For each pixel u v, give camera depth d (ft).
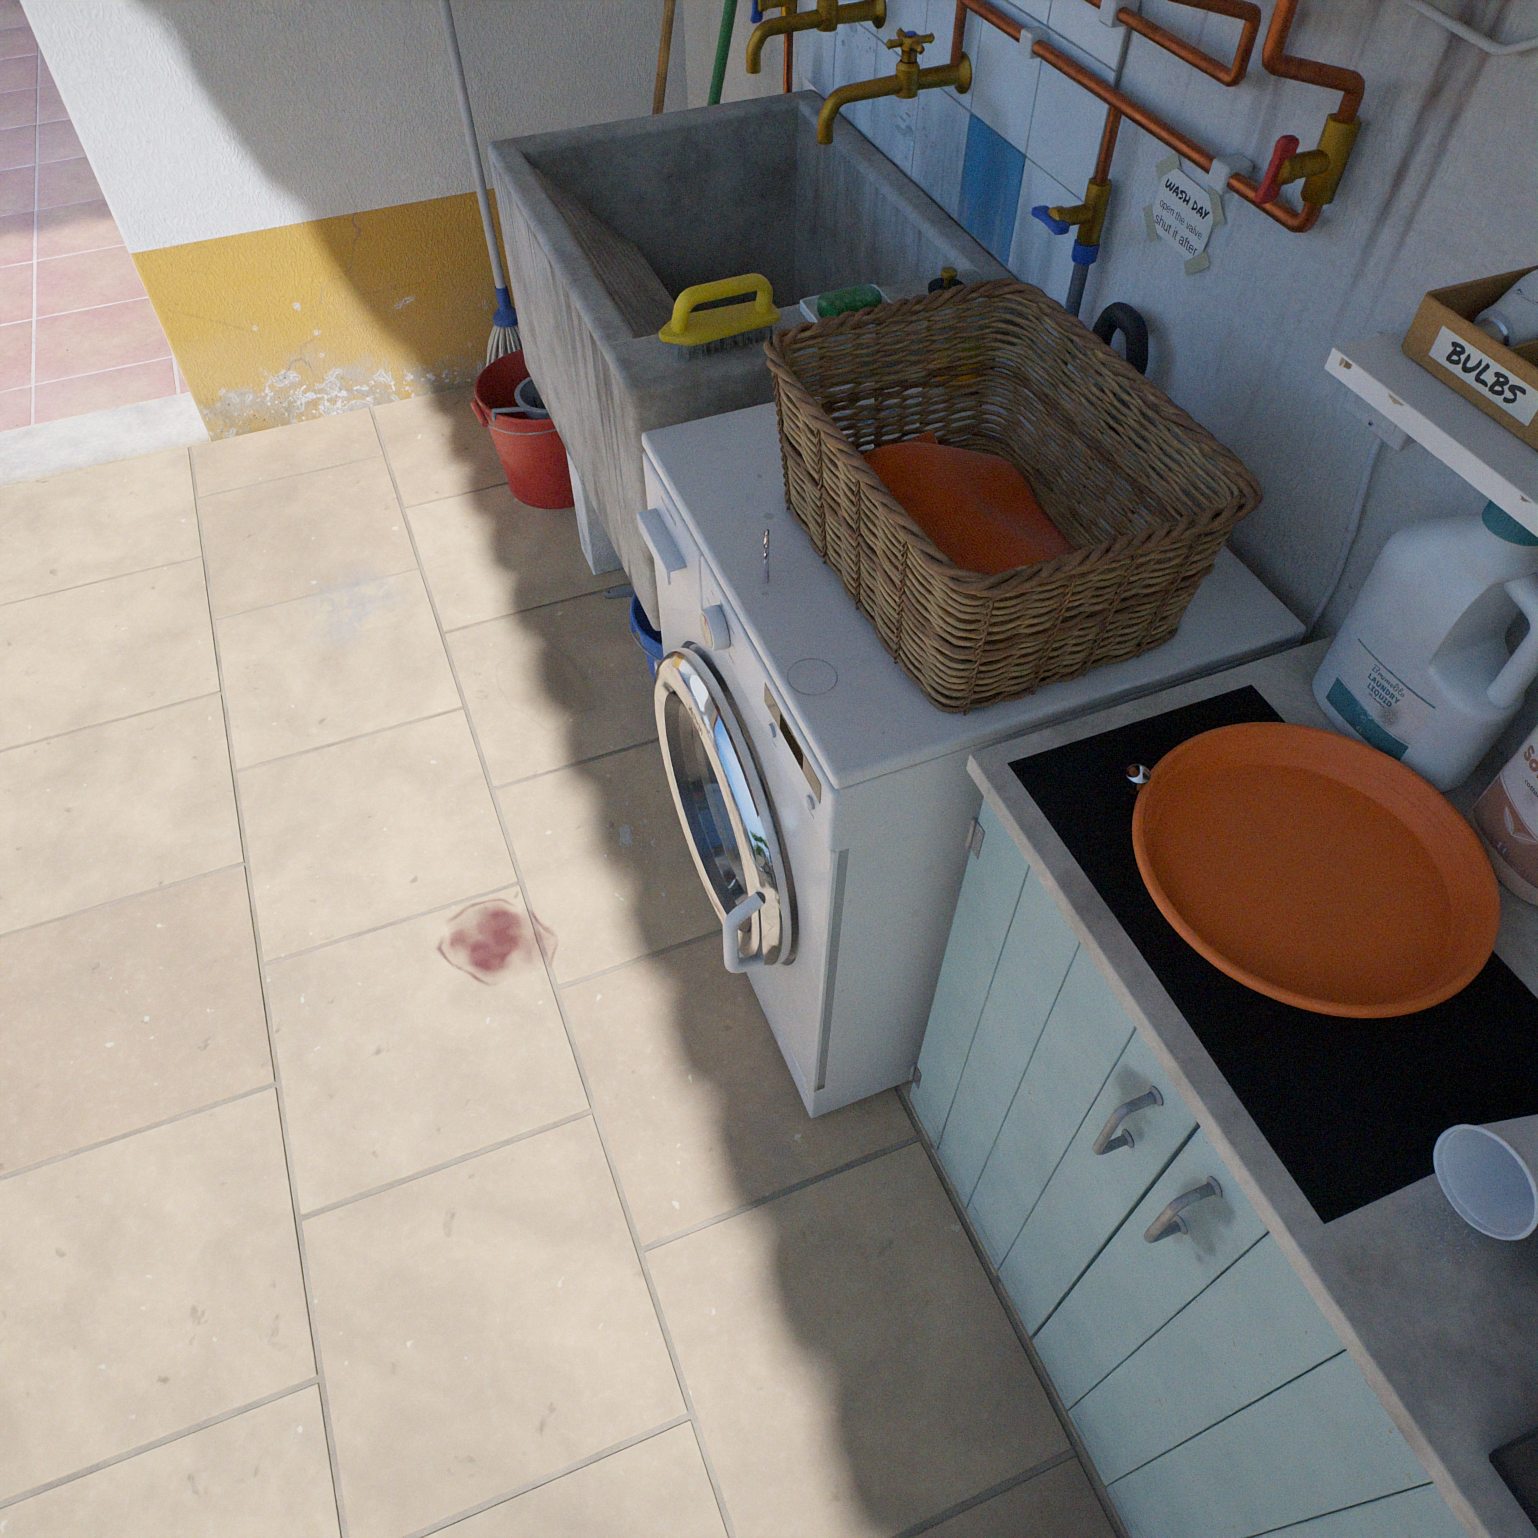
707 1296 5.212
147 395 9.746
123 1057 5.943
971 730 3.667
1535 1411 2.414
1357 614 3.419
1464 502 3.434
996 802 3.481
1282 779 3.474
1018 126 4.906
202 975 6.246
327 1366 5.026
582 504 7.794
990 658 3.499
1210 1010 3.006
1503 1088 2.867
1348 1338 2.543
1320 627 4.152
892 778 3.662
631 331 5.121
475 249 9.014
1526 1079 2.882
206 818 6.917
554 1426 4.880
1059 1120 3.873
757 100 6.543
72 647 7.837
